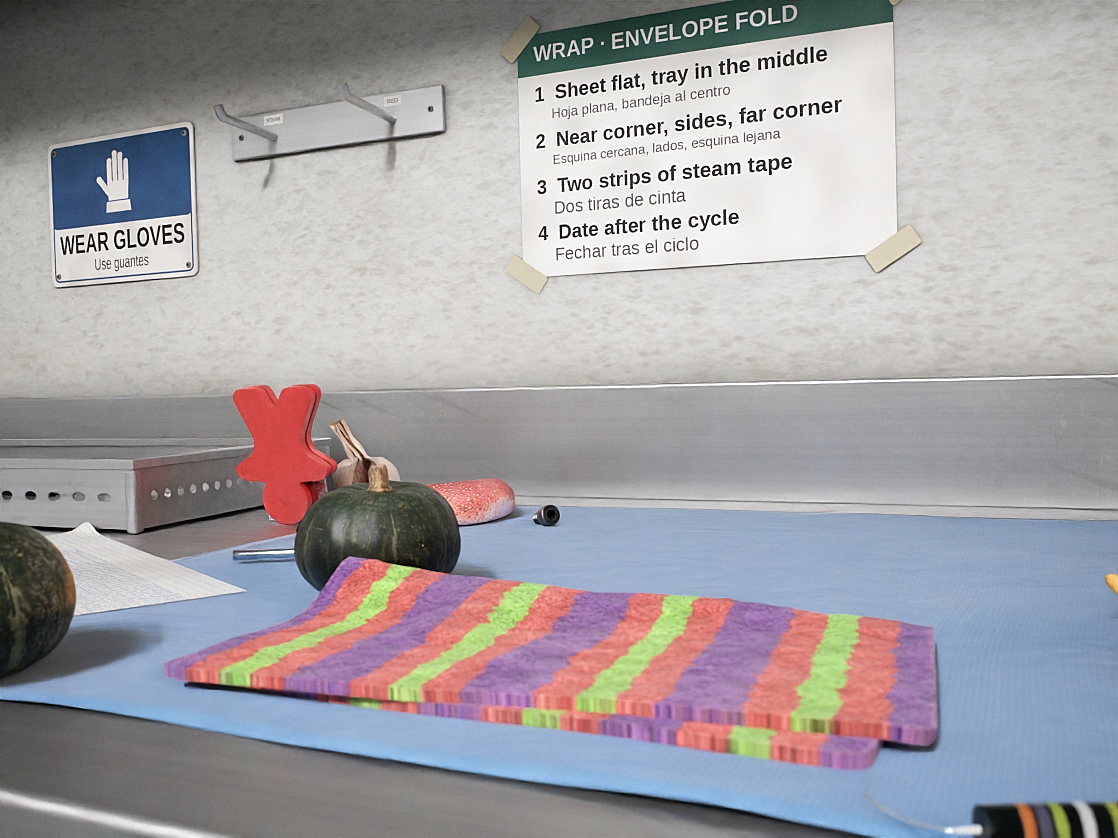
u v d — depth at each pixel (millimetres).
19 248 1127
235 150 995
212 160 1014
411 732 284
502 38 882
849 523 658
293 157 975
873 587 461
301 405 700
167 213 1036
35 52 1104
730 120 806
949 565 504
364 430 923
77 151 1082
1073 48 709
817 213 783
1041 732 270
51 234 1103
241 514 791
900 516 681
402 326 935
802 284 791
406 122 917
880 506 740
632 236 842
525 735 278
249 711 306
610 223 850
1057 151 716
